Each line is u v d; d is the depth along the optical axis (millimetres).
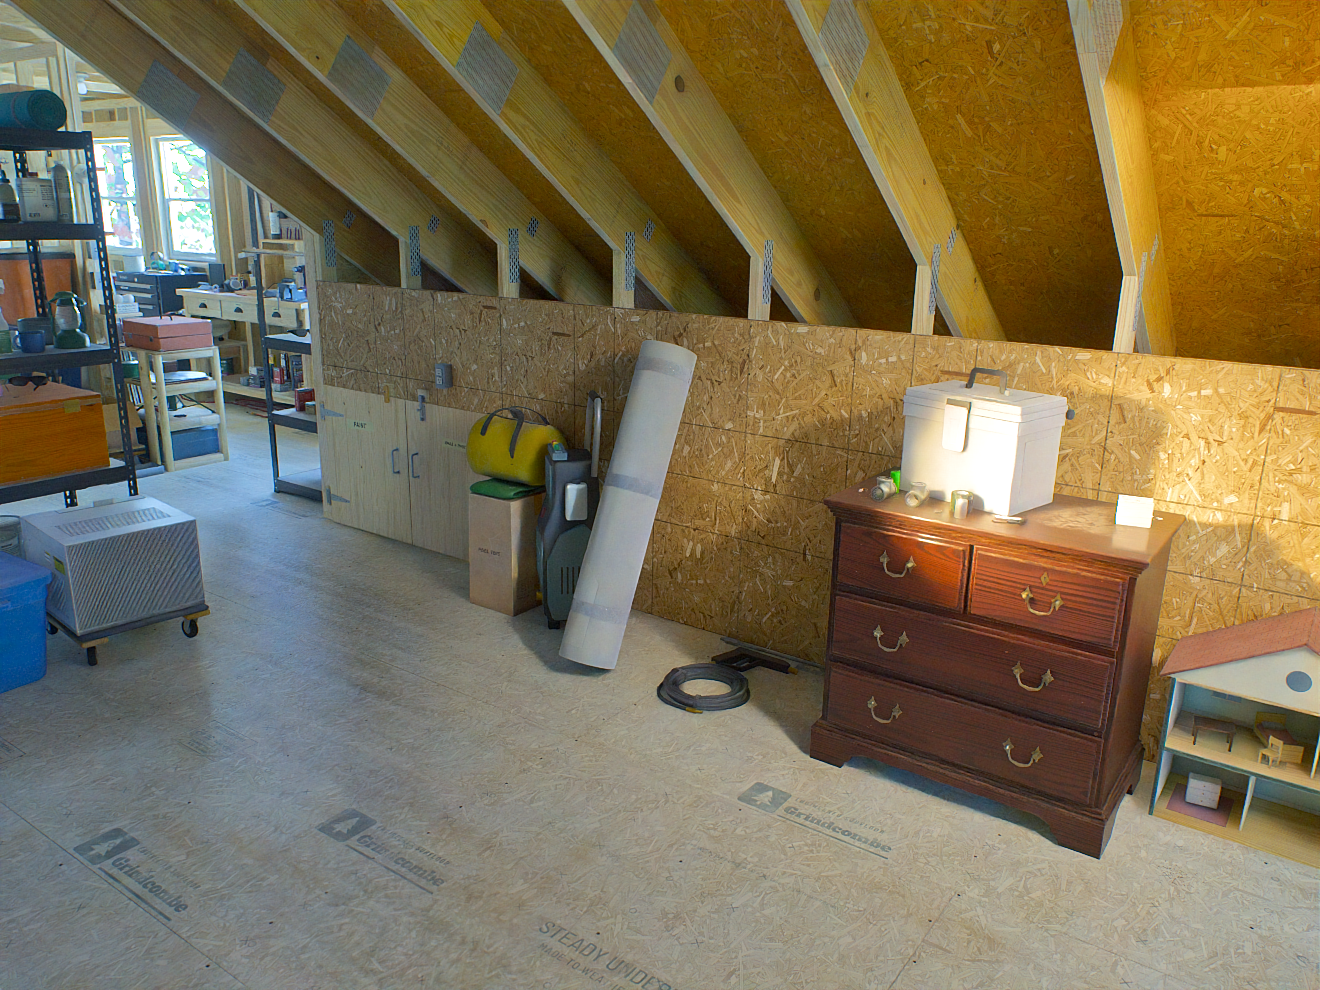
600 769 3004
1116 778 2754
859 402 3406
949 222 3260
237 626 3957
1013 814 2821
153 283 8569
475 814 2770
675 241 4134
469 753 3077
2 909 2365
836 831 2726
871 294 4004
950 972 2229
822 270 3913
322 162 4131
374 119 3581
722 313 4517
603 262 4608
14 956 2220
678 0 2788
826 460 3526
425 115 3757
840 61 2493
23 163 4349
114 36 3975
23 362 3932
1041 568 2554
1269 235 2853
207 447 6385
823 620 3673
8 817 2714
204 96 4305
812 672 3662
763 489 3702
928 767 2860
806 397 3518
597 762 3042
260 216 8270
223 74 3733
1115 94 2317
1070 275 3390
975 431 2747
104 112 9506
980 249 3431
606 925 2353
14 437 3983
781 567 3729
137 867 2521
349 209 4986
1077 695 2570
